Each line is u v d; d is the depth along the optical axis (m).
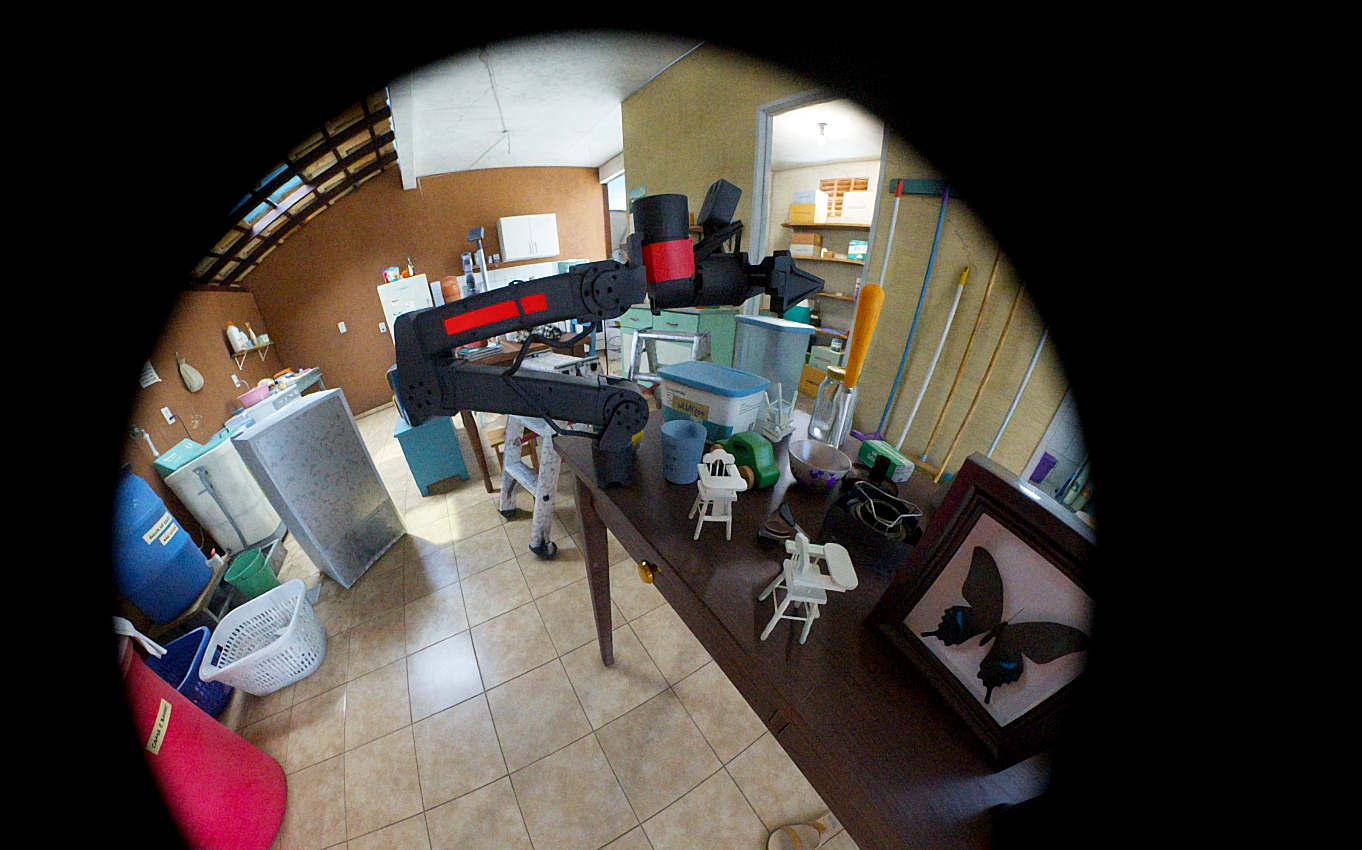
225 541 1.571
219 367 1.815
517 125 1.983
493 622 1.285
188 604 1.023
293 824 0.709
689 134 1.518
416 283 2.956
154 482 1.117
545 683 1.087
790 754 0.307
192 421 1.485
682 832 0.738
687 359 2.181
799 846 0.630
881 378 1.348
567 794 0.831
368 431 3.399
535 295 0.298
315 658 1.127
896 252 0.988
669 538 0.381
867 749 0.195
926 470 1.266
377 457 2.716
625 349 2.848
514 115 1.804
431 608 1.356
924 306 1.000
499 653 1.181
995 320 0.757
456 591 1.419
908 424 1.230
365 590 1.463
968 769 0.163
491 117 1.765
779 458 0.507
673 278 0.288
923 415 1.220
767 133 1.174
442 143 1.996
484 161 2.620
